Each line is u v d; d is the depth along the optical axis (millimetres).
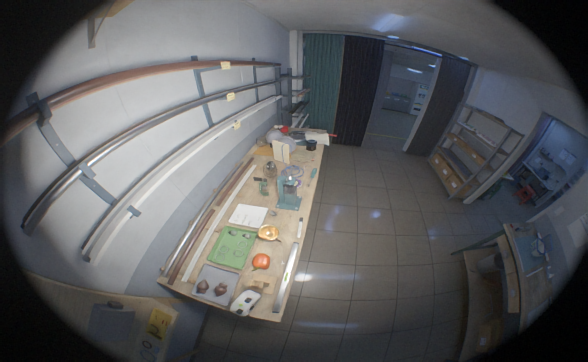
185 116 643
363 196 2080
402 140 3542
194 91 628
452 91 1677
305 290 1135
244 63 683
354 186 2234
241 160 1279
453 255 1250
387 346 530
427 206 1895
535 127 617
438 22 412
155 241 552
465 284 901
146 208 520
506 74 704
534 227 567
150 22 175
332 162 2696
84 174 191
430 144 2706
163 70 303
